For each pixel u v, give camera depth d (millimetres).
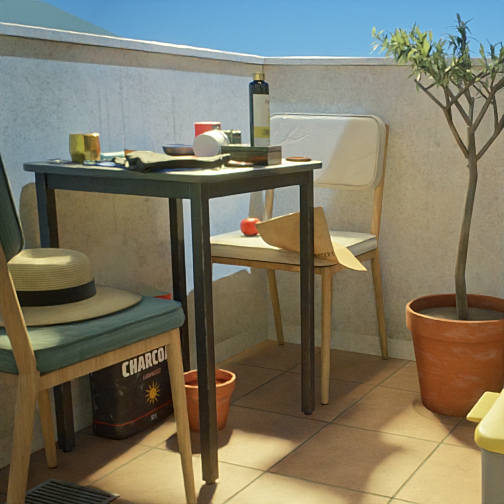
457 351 2176
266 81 2735
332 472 1899
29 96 1834
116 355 1462
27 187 1856
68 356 1340
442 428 2178
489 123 2483
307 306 2166
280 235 2179
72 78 1948
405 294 2714
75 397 2073
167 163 1669
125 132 2141
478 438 1034
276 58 2681
